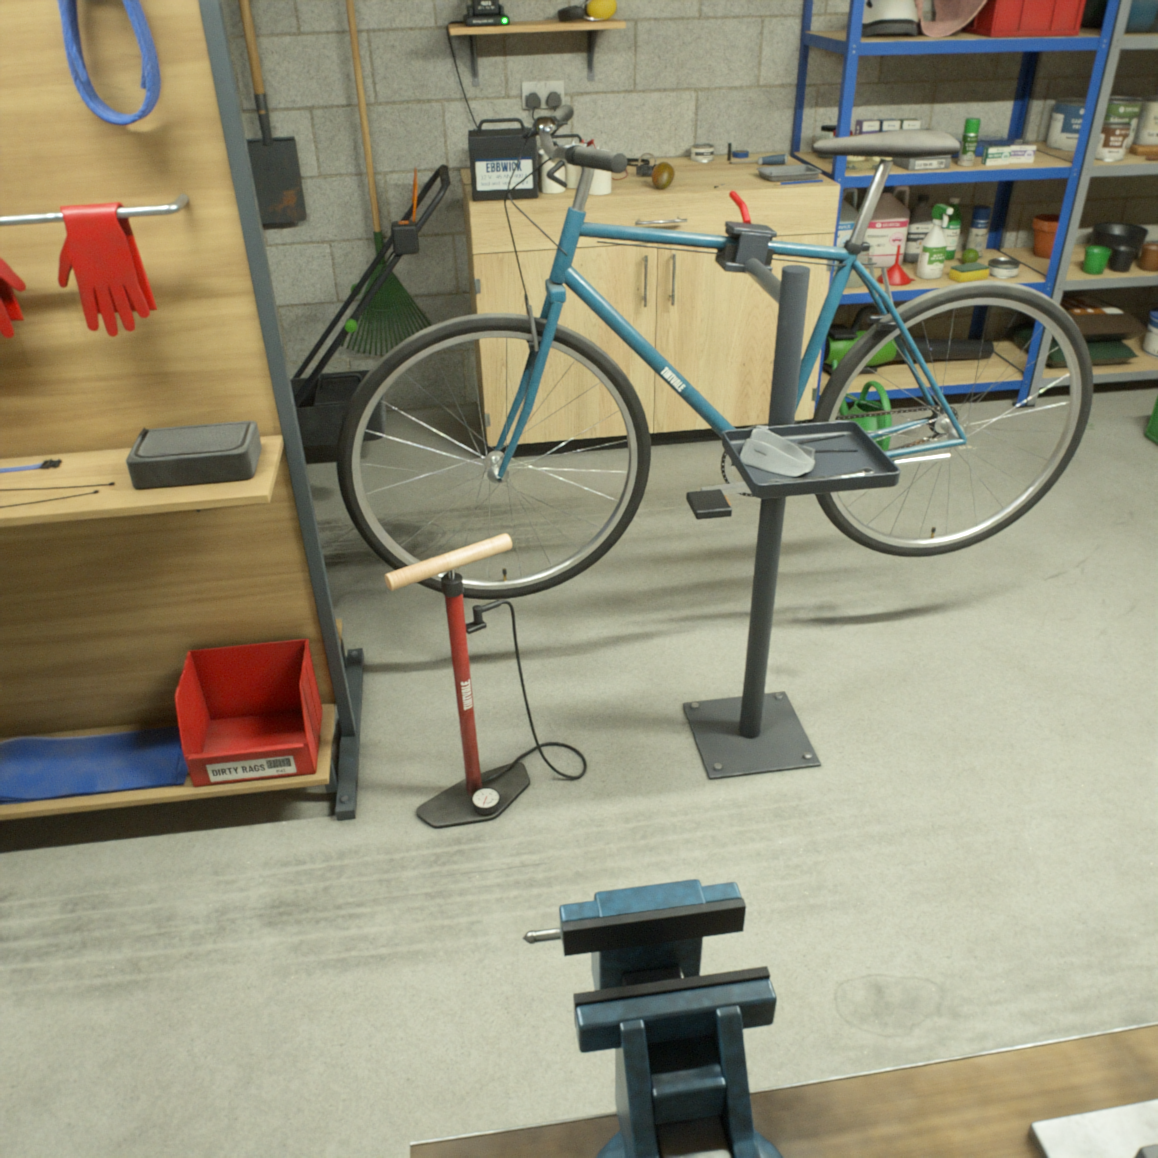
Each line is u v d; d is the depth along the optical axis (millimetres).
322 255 3587
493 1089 1613
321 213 3508
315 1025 1716
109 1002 1760
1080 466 3409
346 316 3723
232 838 2083
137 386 1787
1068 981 1748
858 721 2343
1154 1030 721
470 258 3341
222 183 1622
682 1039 612
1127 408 3808
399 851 2044
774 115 3540
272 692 2181
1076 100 3574
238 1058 1667
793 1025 1695
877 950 1816
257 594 2061
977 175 3309
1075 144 3553
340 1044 1685
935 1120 672
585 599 2799
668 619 2709
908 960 1796
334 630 2130
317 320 3716
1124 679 2445
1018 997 1725
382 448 3657
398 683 2505
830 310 2058
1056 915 1867
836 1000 1733
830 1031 1684
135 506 1655
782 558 2955
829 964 1794
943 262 3575
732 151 3548
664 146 3546
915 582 2831
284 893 1959
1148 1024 726
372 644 2646
